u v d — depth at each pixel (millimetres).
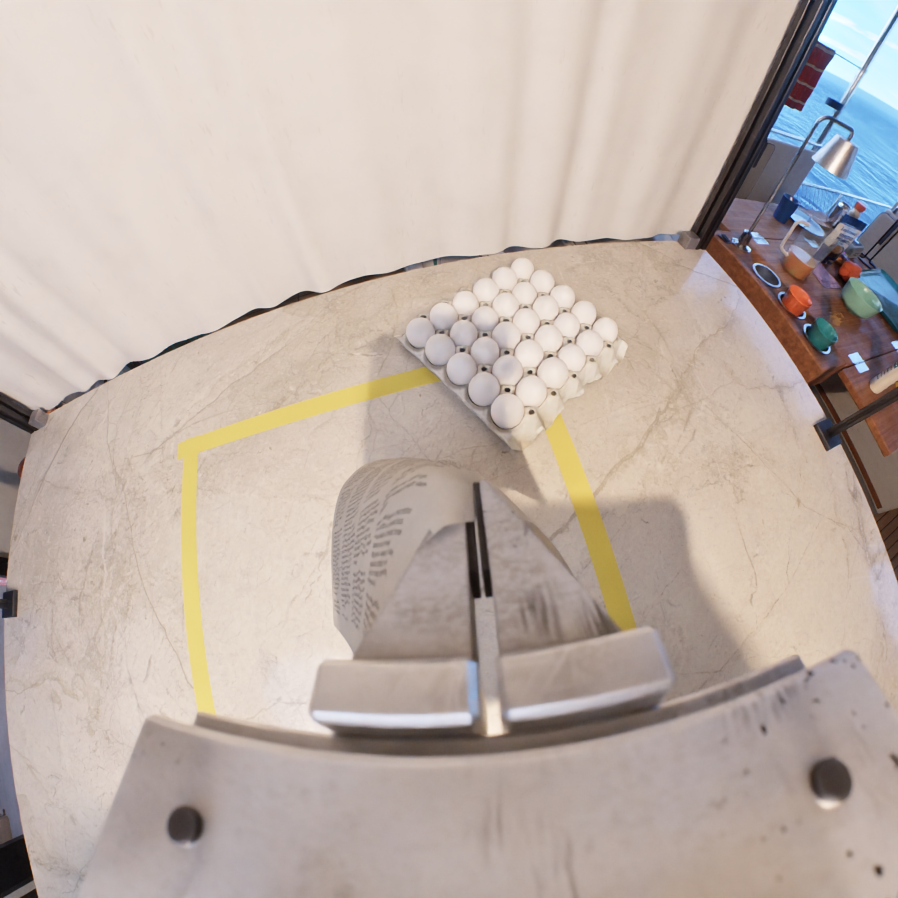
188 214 421
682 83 345
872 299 588
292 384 571
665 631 390
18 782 273
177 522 486
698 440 492
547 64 334
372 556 130
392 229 578
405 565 86
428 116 401
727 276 647
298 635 418
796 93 759
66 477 533
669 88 359
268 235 520
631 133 451
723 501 451
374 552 128
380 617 66
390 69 322
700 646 376
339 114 361
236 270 554
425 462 161
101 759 322
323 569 452
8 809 633
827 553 396
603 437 504
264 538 471
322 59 284
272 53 259
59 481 531
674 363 550
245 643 413
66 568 456
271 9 210
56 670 378
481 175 504
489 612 421
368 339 597
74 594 436
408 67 324
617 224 656
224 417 555
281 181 424
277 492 498
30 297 378
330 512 482
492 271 651
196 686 386
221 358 610
